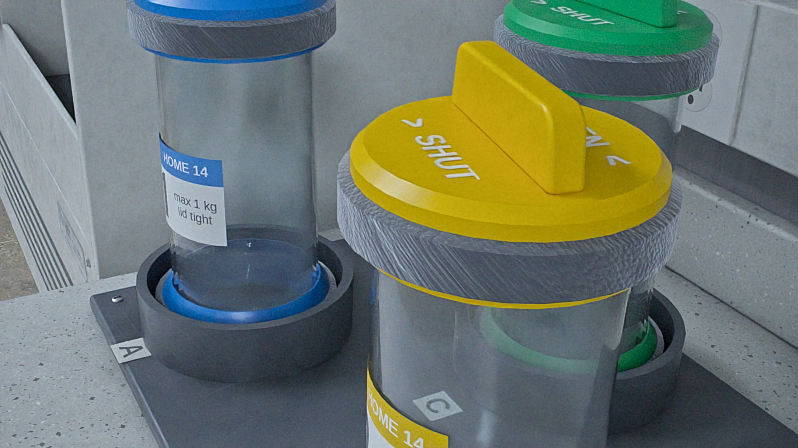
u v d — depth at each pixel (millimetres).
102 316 584
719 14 553
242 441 483
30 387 537
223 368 522
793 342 593
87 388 538
